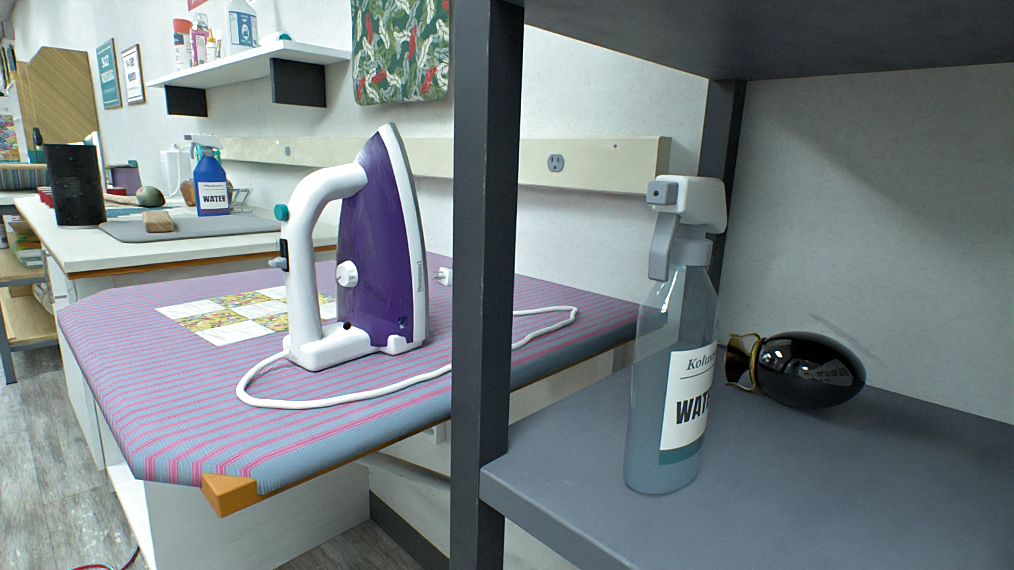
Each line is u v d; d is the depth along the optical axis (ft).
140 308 2.273
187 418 1.374
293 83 4.398
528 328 2.182
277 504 4.461
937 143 1.762
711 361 1.270
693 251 1.194
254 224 4.359
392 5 3.486
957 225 1.757
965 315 1.776
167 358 1.754
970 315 1.767
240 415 1.399
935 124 1.759
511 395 3.472
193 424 1.346
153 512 3.761
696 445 1.304
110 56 10.384
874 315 1.962
